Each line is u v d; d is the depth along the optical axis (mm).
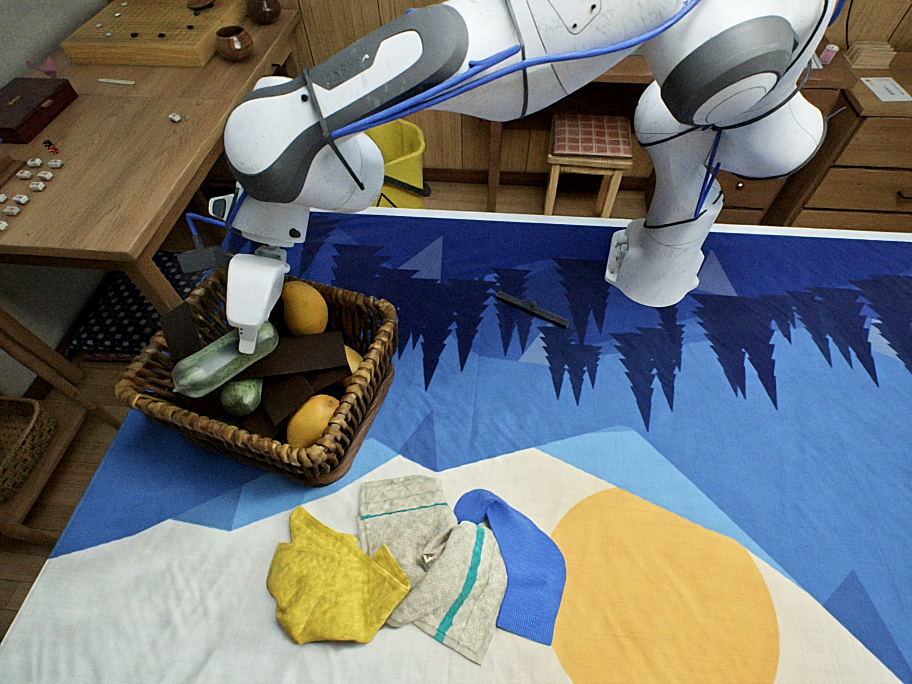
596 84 1936
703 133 679
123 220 1163
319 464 671
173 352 726
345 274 1018
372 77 392
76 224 1159
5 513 1343
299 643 627
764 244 1038
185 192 1362
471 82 389
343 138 426
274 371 717
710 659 614
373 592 650
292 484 760
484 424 811
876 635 625
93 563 700
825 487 736
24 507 1351
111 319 1784
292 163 430
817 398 823
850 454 765
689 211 776
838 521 707
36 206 1202
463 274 1010
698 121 442
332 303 796
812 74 1433
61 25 1733
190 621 654
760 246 1035
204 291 789
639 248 897
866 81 1644
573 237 1065
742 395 830
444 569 636
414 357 893
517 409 825
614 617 644
